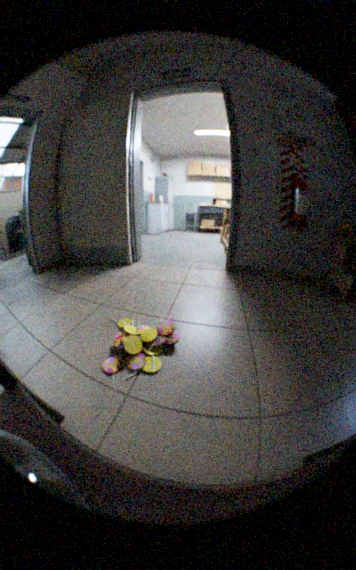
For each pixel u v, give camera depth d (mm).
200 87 592
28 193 884
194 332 597
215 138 2475
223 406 294
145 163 3158
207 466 133
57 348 454
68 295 863
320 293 817
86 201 1221
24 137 971
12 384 114
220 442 193
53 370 355
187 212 4616
